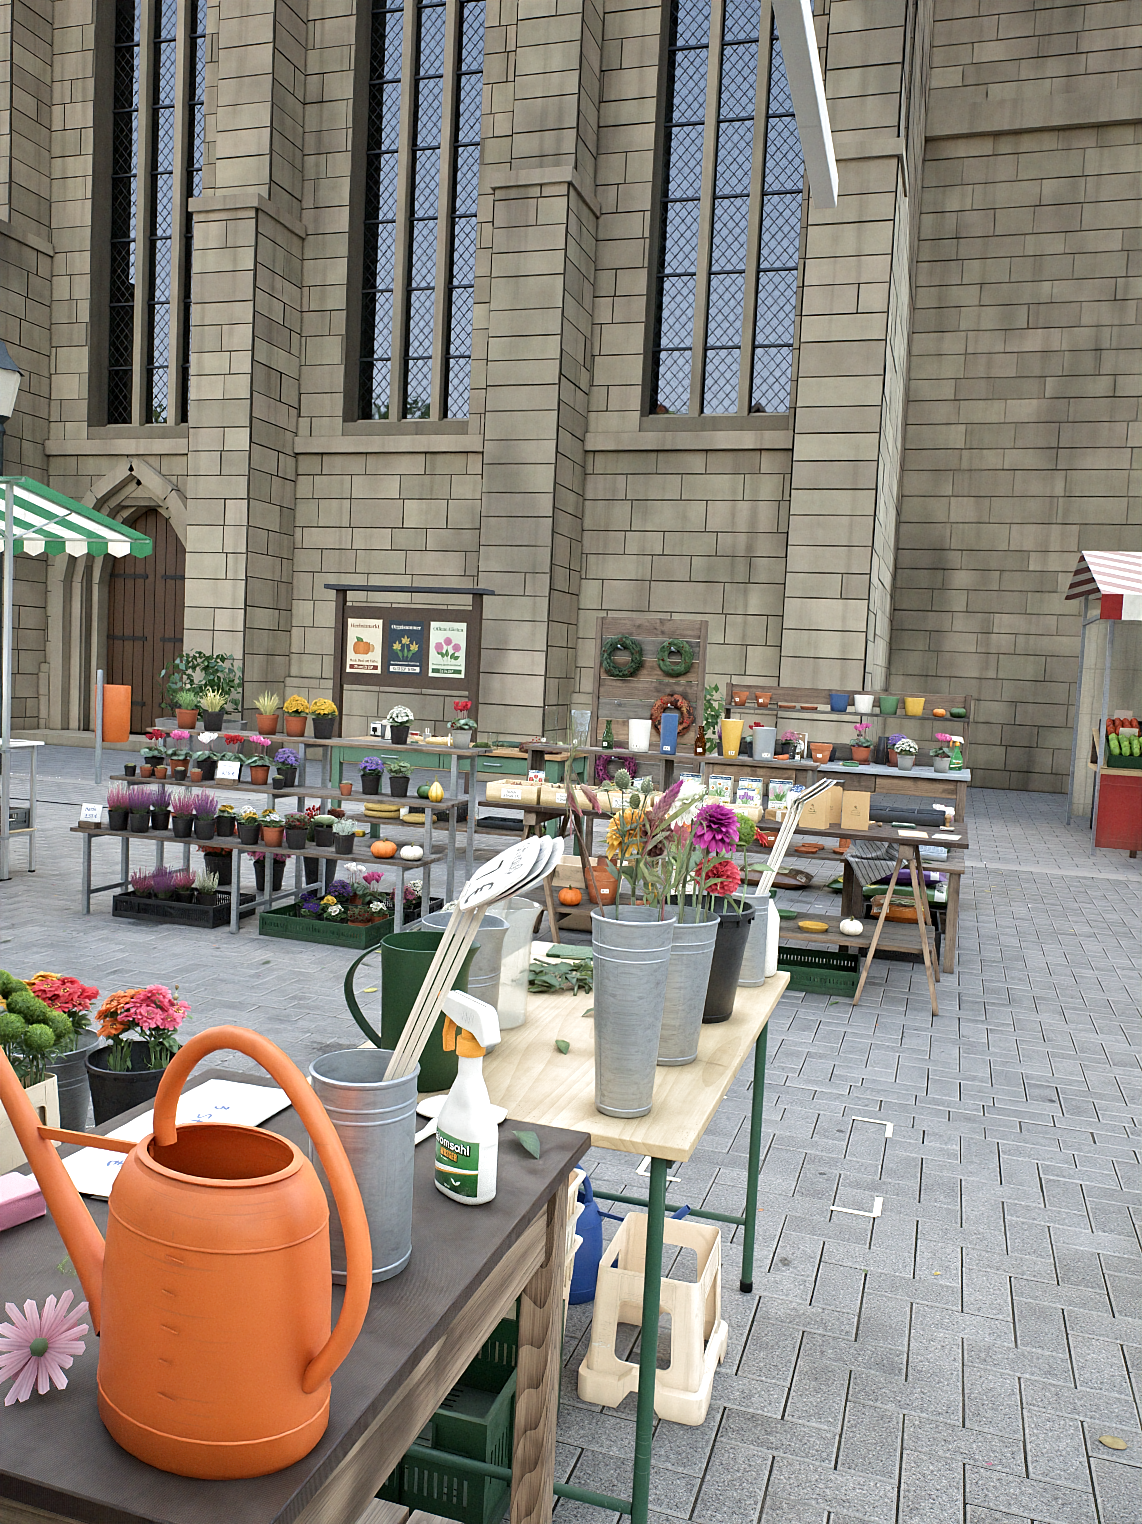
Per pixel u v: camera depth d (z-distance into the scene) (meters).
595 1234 2.639
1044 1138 3.748
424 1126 1.547
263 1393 0.866
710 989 2.252
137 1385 0.879
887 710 7.978
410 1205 1.185
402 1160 1.160
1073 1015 5.199
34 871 7.271
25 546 8.171
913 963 6.041
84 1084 3.376
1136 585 9.635
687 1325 2.239
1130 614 9.328
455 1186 1.331
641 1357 1.743
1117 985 5.775
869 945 5.190
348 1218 0.856
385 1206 1.149
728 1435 2.205
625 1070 1.756
